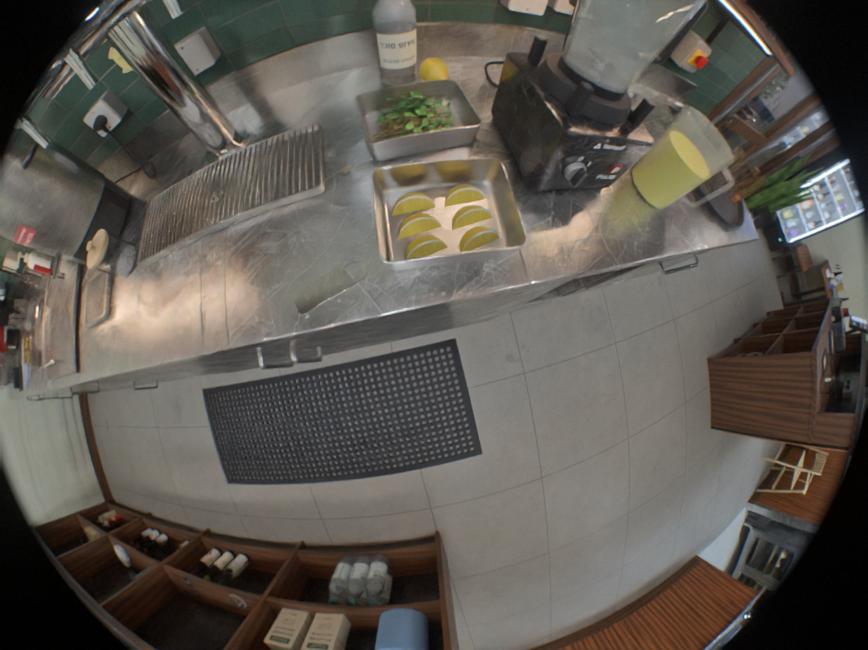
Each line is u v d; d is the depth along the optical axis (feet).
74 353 1.032
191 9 0.469
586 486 3.697
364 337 2.284
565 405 3.946
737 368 3.140
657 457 3.740
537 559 3.442
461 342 4.096
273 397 3.912
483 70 1.464
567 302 4.214
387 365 3.991
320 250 1.215
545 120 0.870
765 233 4.841
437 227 1.220
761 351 3.184
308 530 3.524
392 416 3.891
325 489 3.682
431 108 1.312
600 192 1.298
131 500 3.238
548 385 3.999
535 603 3.197
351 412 3.878
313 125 1.266
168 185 1.305
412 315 1.594
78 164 0.633
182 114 0.839
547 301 4.212
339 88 1.414
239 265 1.202
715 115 1.677
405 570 3.121
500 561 3.456
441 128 1.282
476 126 1.144
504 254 1.125
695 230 1.293
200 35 0.645
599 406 3.938
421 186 1.250
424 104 1.266
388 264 1.042
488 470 3.778
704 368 4.028
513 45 1.373
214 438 3.724
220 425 3.756
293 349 1.746
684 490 3.554
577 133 0.796
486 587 3.335
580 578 3.288
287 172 1.209
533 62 0.844
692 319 4.204
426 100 1.254
